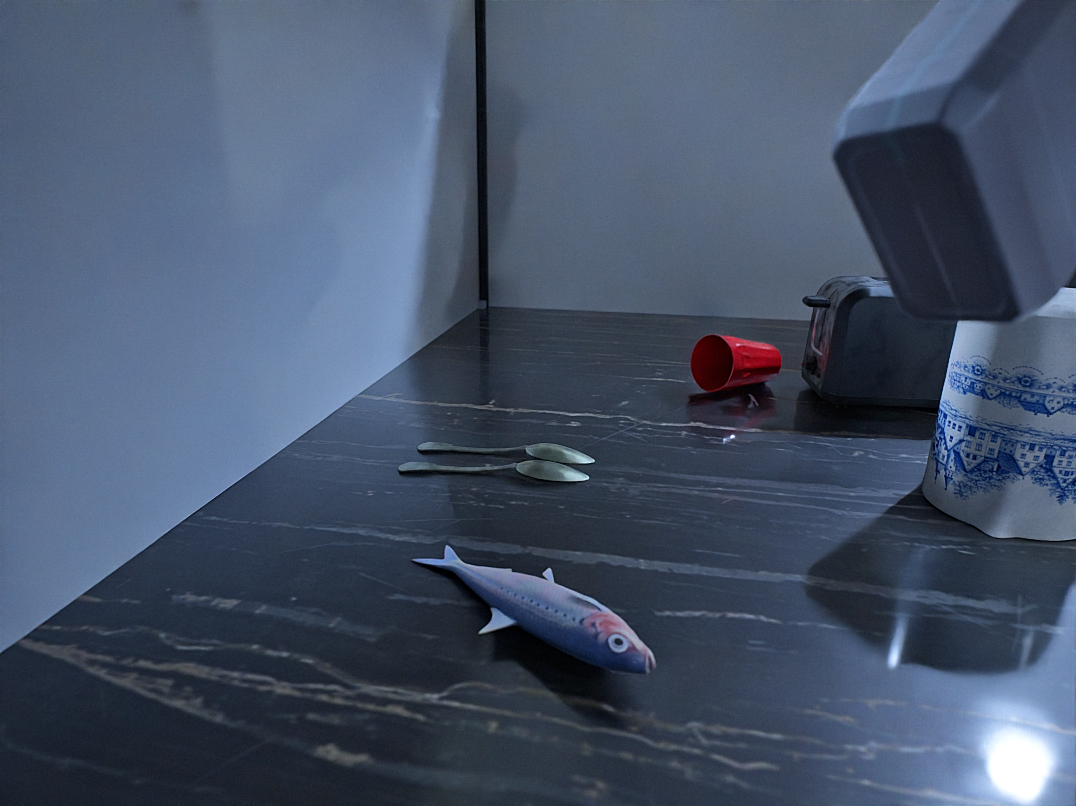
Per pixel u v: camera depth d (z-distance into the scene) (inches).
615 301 65.74
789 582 22.64
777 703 17.46
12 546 19.07
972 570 23.44
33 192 18.94
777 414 38.41
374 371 43.14
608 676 18.33
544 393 41.57
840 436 35.29
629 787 15.03
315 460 31.67
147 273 23.38
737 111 58.55
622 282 65.03
